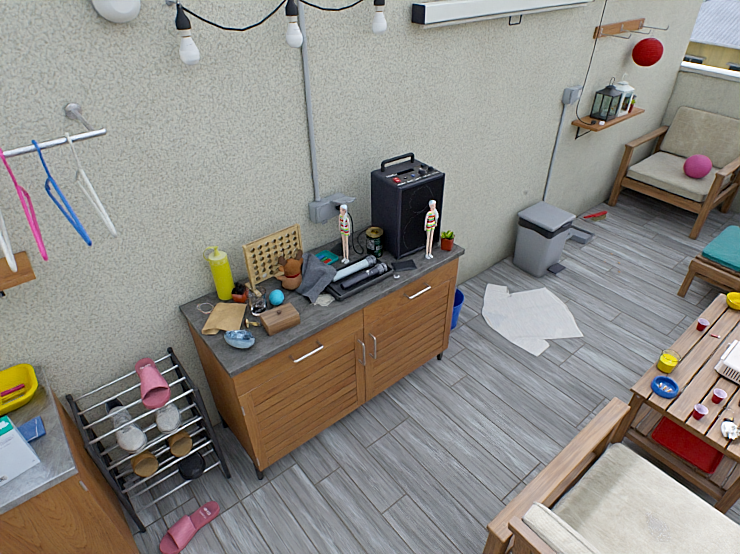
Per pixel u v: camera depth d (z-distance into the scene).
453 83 2.353
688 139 4.086
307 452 2.281
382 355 2.271
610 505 1.654
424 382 2.630
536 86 2.818
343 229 2.060
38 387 1.581
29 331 1.589
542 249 3.247
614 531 1.580
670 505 1.648
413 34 2.050
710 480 2.002
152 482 2.152
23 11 1.196
